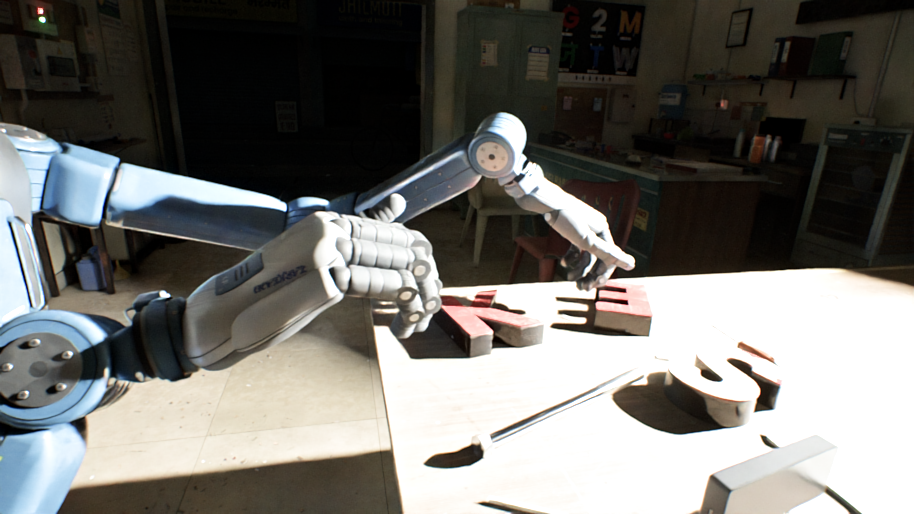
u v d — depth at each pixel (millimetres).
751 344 814
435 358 734
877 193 3065
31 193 692
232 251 3746
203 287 386
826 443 480
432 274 447
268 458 1651
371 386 2086
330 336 2500
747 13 4634
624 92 5359
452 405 624
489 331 736
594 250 797
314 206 954
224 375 2120
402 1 4566
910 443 573
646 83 5478
